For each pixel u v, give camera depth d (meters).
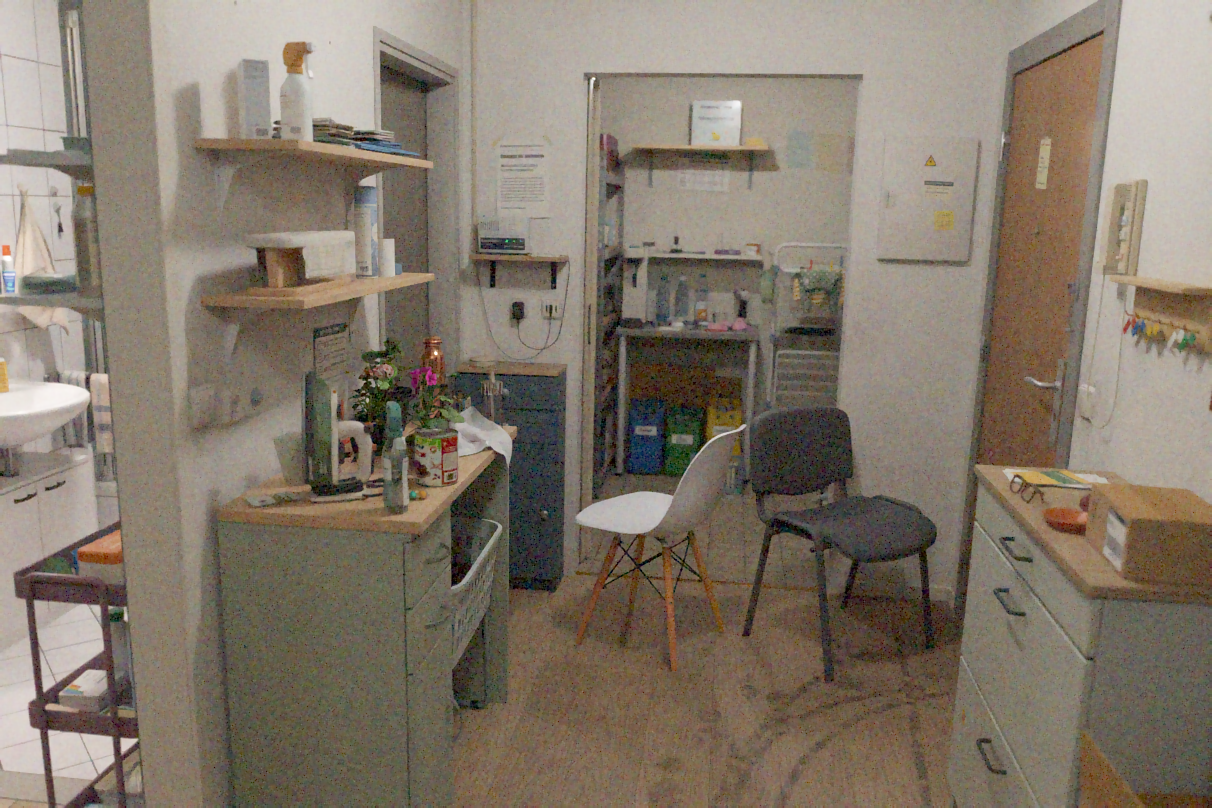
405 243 3.586
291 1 2.309
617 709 3.026
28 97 3.705
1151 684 1.638
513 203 3.849
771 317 5.464
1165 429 2.089
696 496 3.215
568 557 4.117
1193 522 1.602
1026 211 3.169
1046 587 1.861
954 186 3.596
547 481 3.832
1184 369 2.014
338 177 2.639
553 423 3.782
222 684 2.139
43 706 2.080
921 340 3.754
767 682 3.222
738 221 5.750
